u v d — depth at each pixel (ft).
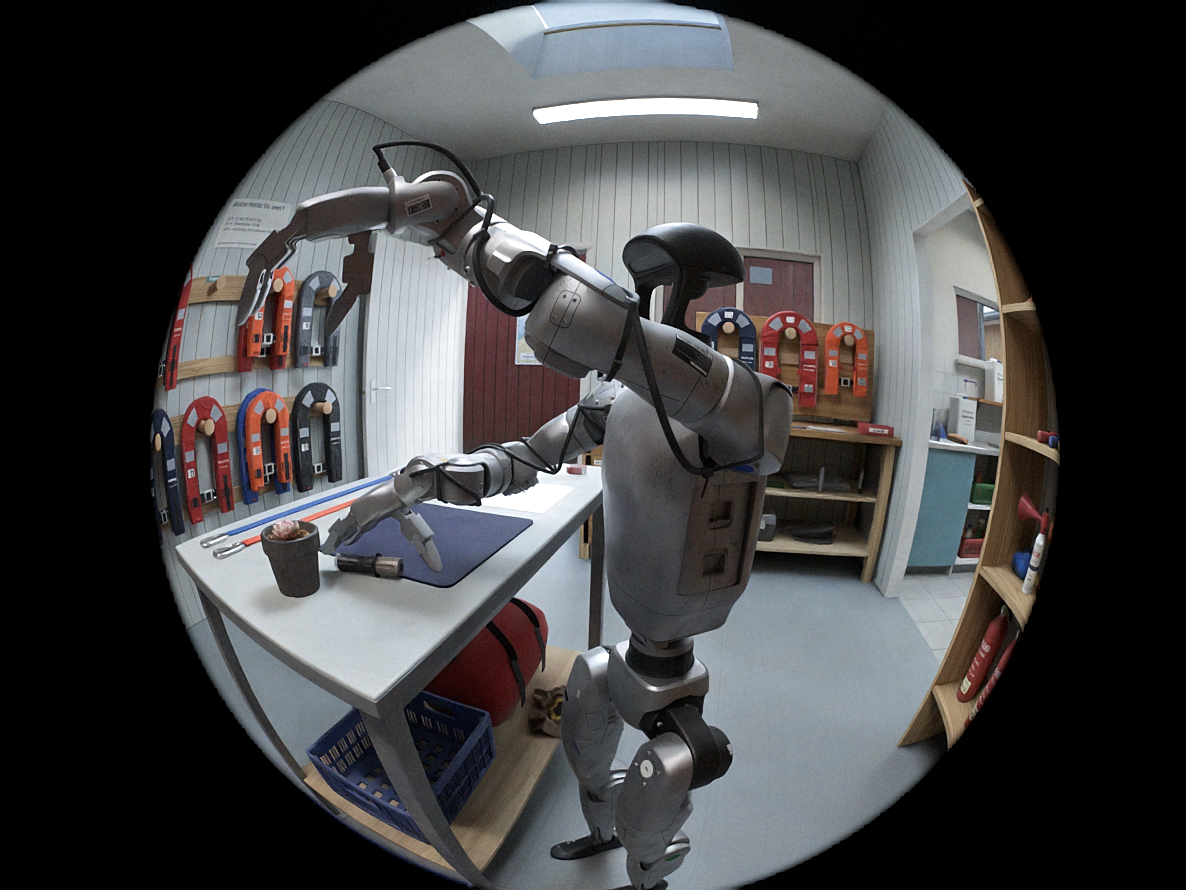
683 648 1.809
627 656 1.936
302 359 6.796
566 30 6.110
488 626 3.607
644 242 1.487
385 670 1.228
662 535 1.522
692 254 1.456
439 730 3.302
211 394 4.942
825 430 7.922
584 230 10.390
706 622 1.699
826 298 9.329
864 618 6.622
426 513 2.801
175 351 3.443
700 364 1.082
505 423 17.804
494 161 10.586
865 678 4.955
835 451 9.840
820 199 8.886
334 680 1.119
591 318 0.976
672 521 1.488
